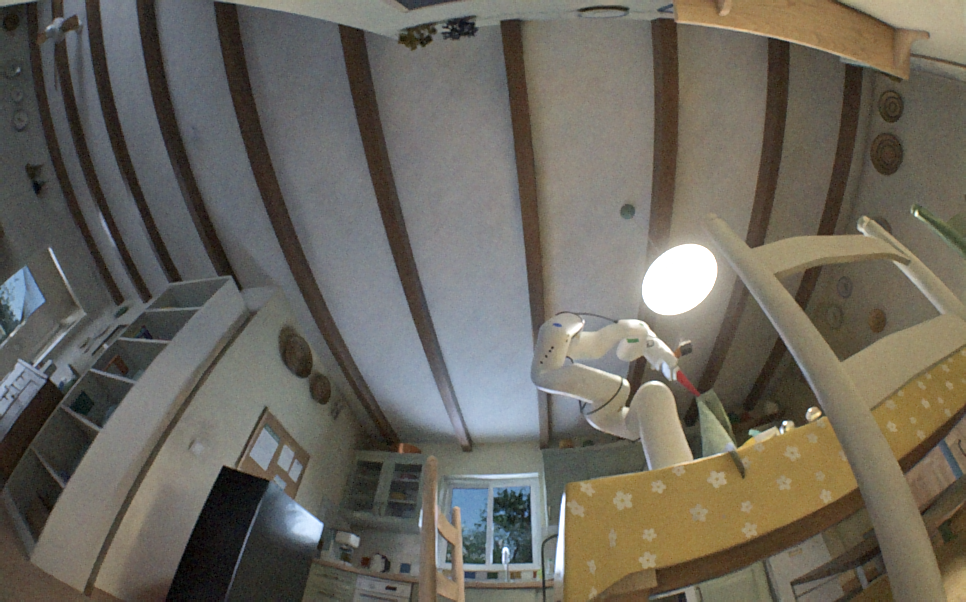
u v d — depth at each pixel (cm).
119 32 119.3
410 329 256.9
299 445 224.1
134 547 64.9
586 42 152.8
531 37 152.9
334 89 166.3
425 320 237.2
